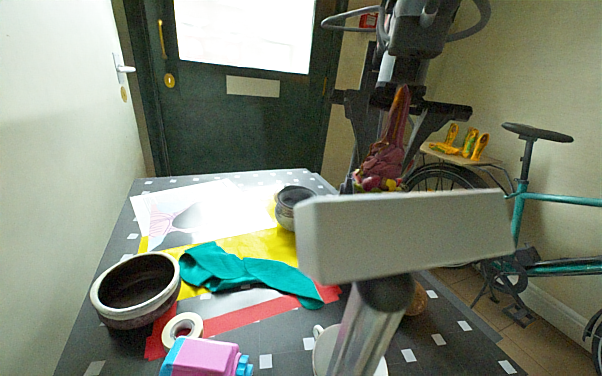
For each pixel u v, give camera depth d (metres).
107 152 0.815
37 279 0.548
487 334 0.423
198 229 0.585
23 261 0.514
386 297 0.100
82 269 0.697
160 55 1.053
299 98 1.397
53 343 0.596
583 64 1.109
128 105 0.953
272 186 0.845
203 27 1.082
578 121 1.139
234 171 1.454
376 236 0.079
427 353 0.378
